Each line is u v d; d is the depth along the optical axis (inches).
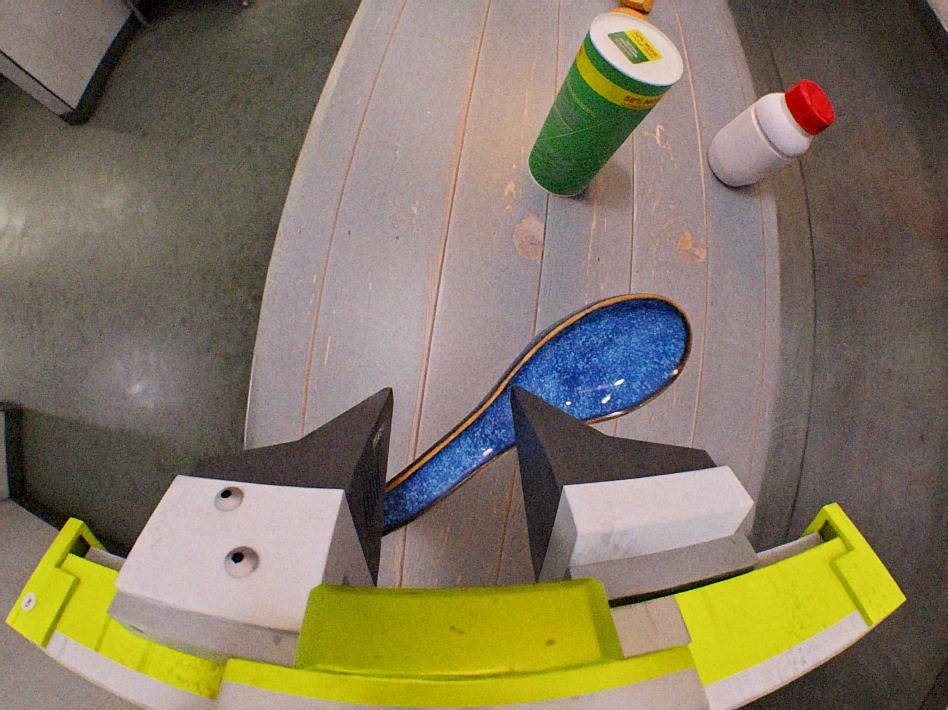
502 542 13.35
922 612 5.89
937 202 7.63
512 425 5.35
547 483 3.06
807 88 8.79
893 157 9.57
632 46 7.21
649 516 2.33
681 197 14.69
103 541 36.32
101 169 39.16
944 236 7.54
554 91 14.32
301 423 12.84
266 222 41.93
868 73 9.60
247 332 41.26
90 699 13.47
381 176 13.45
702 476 2.62
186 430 39.89
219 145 41.50
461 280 13.59
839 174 13.22
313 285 13.07
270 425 12.71
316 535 2.18
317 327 13.03
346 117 13.40
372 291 13.27
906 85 7.58
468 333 13.54
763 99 10.61
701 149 14.98
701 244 14.68
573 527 2.35
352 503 2.73
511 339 13.67
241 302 41.30
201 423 40.17
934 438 7.83
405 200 13.50
